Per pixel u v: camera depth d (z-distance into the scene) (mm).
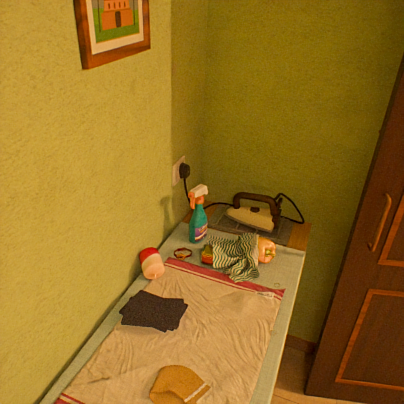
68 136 797
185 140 1434
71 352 996
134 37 933
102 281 1069
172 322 1027
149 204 1254
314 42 1284
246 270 1256
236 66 1420
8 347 765
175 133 1330
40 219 772
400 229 1260
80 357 980
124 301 1149
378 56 1236
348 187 1491
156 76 1106
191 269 1275
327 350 1617
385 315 1469
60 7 698
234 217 1535
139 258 1249
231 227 1521
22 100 662
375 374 1657
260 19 1311
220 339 1035
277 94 1415
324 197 1549
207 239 1425
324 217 1593
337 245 1636
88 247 963
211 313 1113
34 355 851
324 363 1663
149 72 1062
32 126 697
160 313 1058
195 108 1460
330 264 1697
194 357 985
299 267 1300
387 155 1133
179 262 1304
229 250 1339
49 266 832
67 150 804
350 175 1464
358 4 1187
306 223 1564
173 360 976
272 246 1294
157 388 894
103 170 951
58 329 917
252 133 1527
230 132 1560
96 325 1092
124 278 1198
